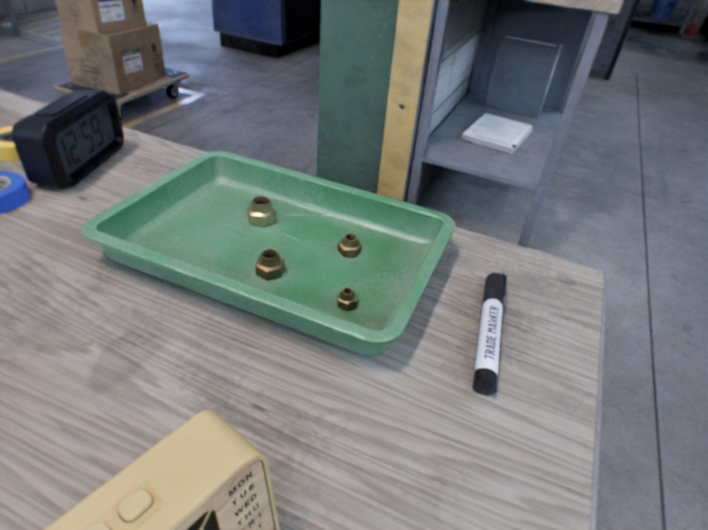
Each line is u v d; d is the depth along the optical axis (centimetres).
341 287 44.2
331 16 168.5
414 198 191.9
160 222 49.9
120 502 20.8
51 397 33.3
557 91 234.4
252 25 367.4
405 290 44.5
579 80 147.1
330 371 36.9
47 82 294.1
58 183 52.3
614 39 384.2
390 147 180.7
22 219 49.1
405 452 32.1
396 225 51.6
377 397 35.4
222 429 23.8
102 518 20.2
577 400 36.7
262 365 36.9
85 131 55.7
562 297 46.3
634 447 126.5
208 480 21.7
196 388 34.8
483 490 30.5
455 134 201.0
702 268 194.2
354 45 170.5
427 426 33.8
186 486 21.4
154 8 468.5
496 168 178.5
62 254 45.3
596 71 418.8
